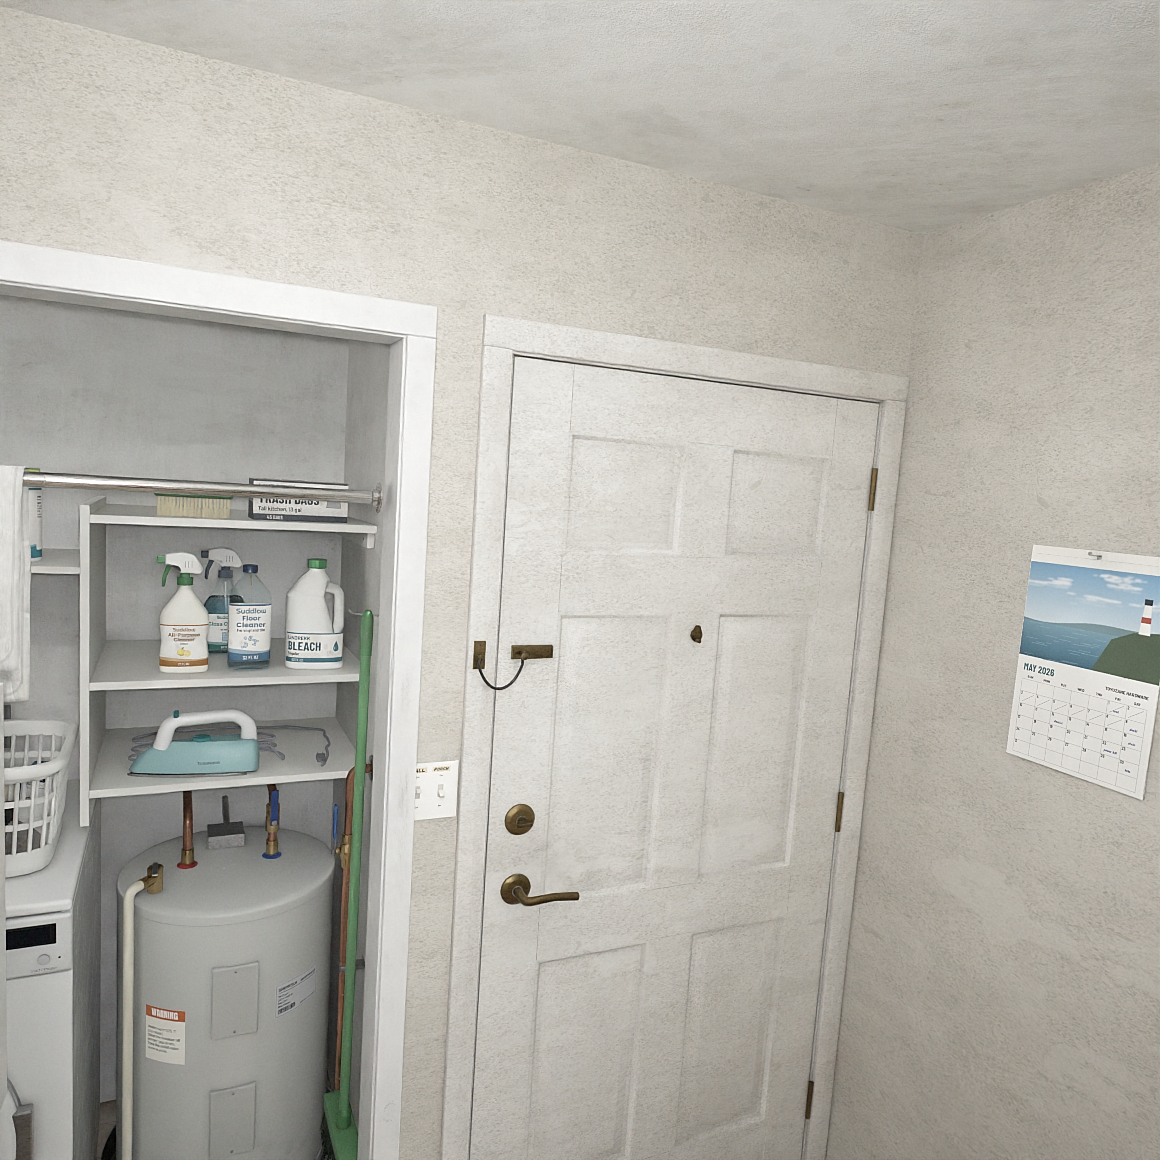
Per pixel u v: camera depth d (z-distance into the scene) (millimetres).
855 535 2046
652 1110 2018
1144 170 1547
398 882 1665
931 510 1974
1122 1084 1563
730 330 1828
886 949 2082
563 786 1813
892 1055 2061
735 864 2039
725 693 1955
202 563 2353
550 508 1712
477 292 1592
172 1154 2001
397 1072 1716
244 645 2024
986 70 1246
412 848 1669
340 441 2463
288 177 1435
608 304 1704
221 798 2454
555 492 1711
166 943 1946
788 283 1873
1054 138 1456
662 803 1917
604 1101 1959
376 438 2081
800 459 1964
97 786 1903
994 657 1818
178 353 2263
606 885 1896
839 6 1110
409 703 1627
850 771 2119
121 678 1900
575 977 1883
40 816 1937
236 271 1421
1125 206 1577
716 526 1881
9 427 2130
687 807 1946
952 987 1905
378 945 1679
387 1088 1712
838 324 1943
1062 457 1684
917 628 2007
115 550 2262
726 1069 2100
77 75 1297
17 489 1364
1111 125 1394
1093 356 1629
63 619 2233
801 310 1896
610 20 1179
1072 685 1653
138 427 2247
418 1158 1776
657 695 1886
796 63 1262
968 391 1886
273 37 1288
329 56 1335
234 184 1403
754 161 1642
